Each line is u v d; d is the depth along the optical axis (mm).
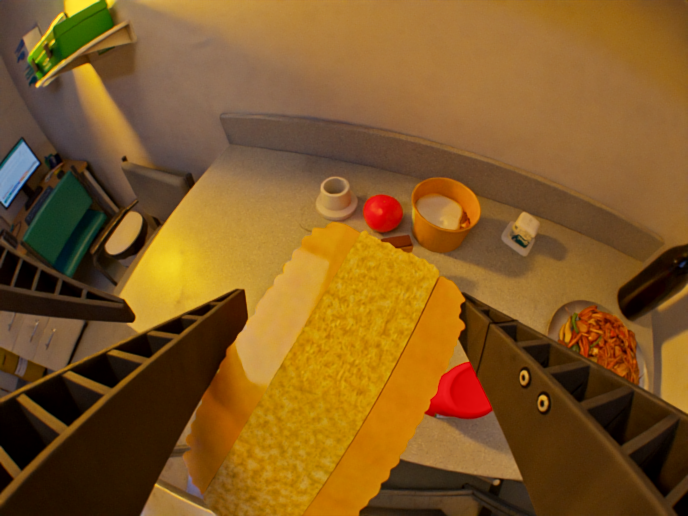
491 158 461
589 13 168
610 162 335
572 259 449
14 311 64
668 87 160
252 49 421
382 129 507
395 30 330
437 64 357
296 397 80
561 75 275
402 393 82
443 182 461
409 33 327
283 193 552
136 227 1151
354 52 385
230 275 464
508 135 409
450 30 299
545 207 475
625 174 331
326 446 75
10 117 661
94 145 916
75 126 819
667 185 279
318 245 97
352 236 98
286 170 587
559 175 419
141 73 513
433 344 88
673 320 343
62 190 859
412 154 512
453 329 89
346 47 380
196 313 82
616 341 312
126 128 742
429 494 819
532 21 230
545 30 231
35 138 935
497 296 423
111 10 322
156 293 451
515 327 72
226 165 613
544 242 471
